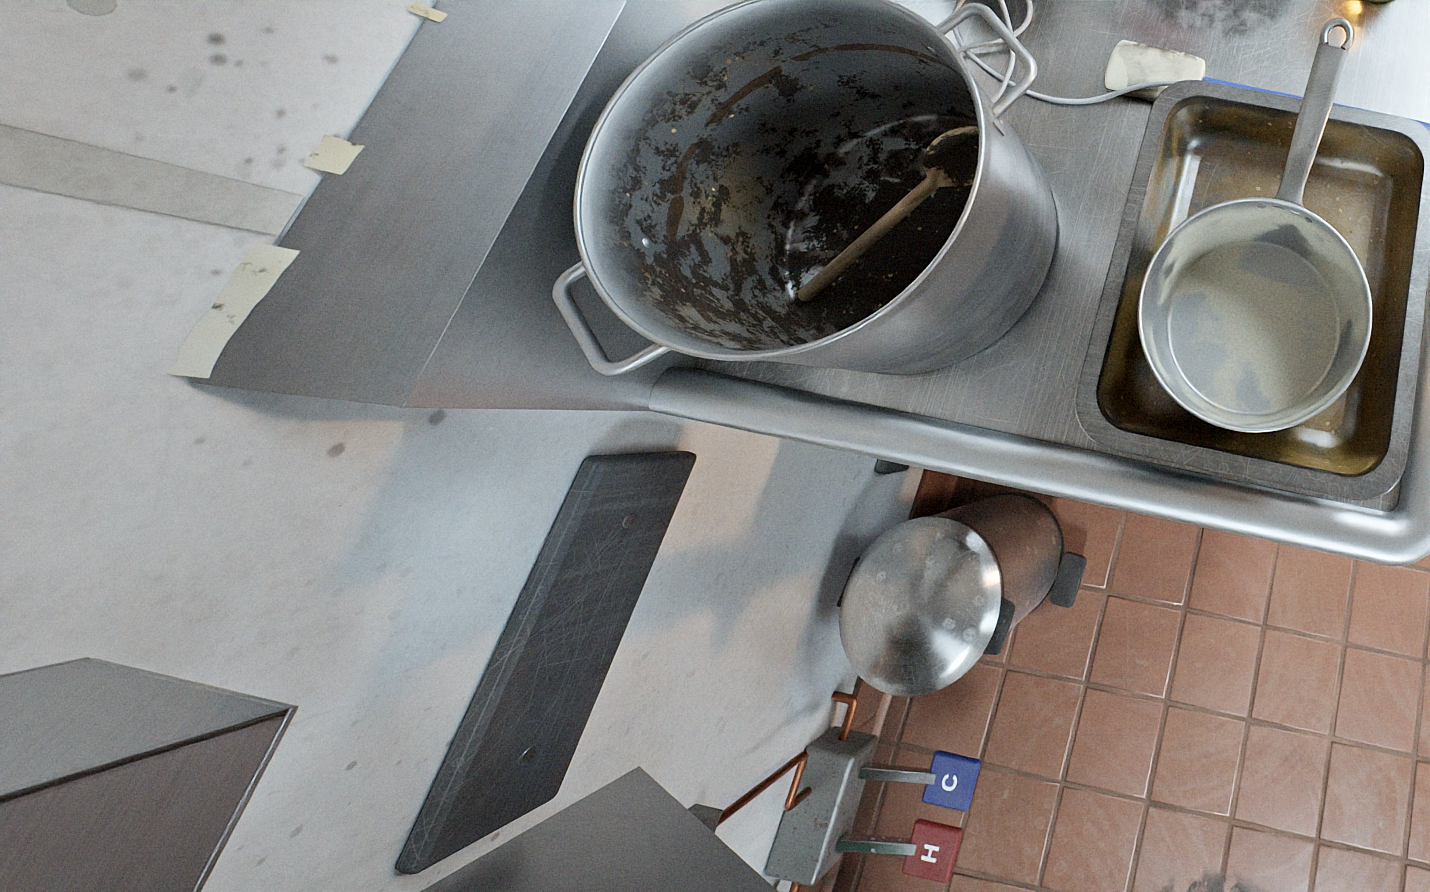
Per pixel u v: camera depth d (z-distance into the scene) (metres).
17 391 0.334
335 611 0.472
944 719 1.310
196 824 0.335
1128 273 0.573
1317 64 0.558
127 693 0.349
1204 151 0.671
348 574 0.475
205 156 0.378
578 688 0.645
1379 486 0.522
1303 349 0.607
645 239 0.510
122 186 0.352
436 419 0.510
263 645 0.439
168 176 0.365
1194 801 1.278
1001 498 1.342
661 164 0.534
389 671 0.510
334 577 0.468
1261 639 1.361
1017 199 0.565
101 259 0.351
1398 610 1.379
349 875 0.510
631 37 0.530
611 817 0.679
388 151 0.441
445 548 0.532
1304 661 1.349
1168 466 0.628
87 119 0.339
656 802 0.712
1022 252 0.595
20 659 0.350
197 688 0.362
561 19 0.498
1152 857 1.251
